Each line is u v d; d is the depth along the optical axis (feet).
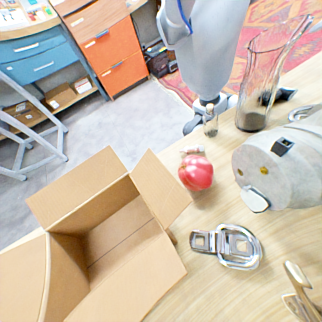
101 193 1.188
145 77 7.841
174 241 1.114
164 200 0.972
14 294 0.958
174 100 6.628
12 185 6.507
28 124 7.415
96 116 7.510
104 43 6.133
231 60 1.990
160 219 0.965
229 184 1.316
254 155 0.911
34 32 5.562
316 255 1.014
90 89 7.647
